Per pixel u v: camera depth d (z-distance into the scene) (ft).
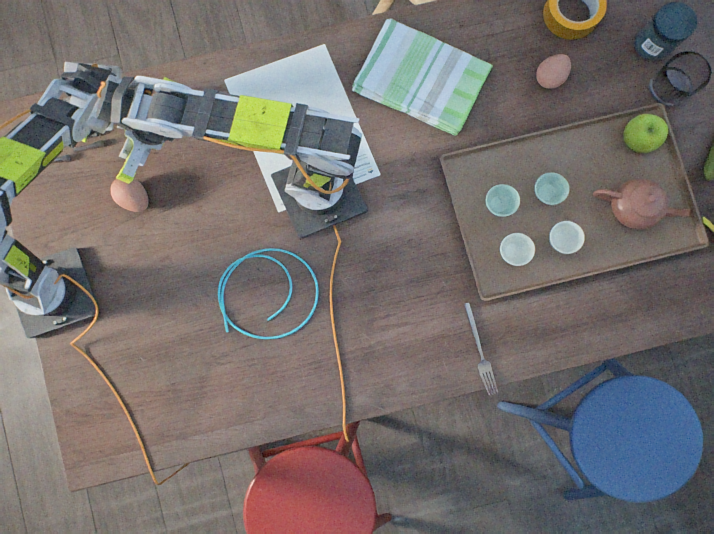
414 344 4.921
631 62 5.142
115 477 4.823
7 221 3.734
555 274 4.961
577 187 5.028
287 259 4.985
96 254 4.989
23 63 7.661
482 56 5.147
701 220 4.943
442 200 5.031
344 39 5.161
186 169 5.056
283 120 3.566
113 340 4.924
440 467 7.197
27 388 7.283
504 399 7.271
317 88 5.118
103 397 4.881
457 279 4.970
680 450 5.779
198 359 4.910
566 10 5.185
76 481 4.820
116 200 4.878
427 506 7.155
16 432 7.235
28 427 7.241
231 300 4.954
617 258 4.973
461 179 5.034
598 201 5.017
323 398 4.881
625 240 4.987
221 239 5.001
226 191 5.038
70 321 4.885
